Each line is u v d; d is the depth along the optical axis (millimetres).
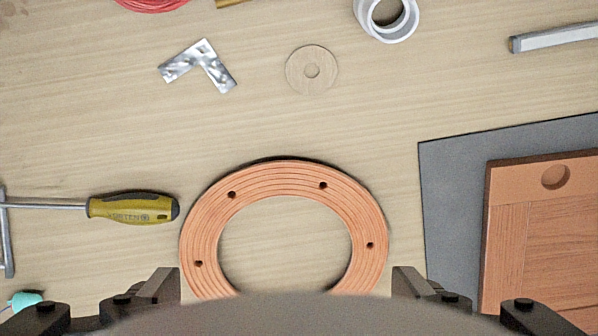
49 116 654
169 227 730
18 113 650
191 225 707
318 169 685
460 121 691
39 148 671
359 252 741
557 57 663
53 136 665
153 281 182
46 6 599
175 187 706
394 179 721
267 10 618
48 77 634
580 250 767
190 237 716
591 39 655
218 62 635
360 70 655
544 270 778
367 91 666
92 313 784
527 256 765
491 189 709
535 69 668
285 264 768
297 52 636
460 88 672
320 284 787
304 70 650
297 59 640
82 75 635
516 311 151
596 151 706
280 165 680
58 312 149
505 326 152
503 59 660
